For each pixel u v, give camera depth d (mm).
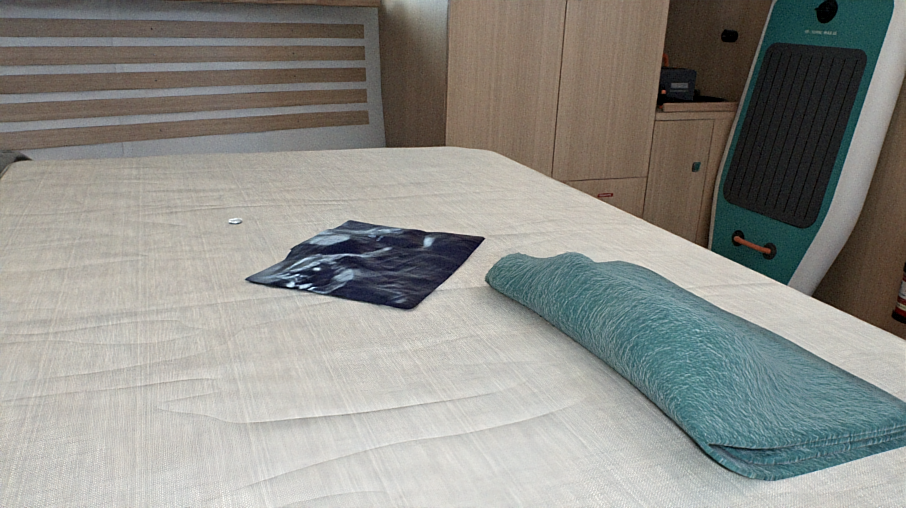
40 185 1326
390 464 563
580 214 1275
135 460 554
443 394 664
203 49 2344
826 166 2145
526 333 789
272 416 618
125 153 2223
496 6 2107
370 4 2503
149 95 2265
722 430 556
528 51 2187
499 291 860
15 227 1085
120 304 827
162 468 547
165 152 2297
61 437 578
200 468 549
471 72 2142
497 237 1118
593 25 2238
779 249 2281
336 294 860
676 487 551
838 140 2115
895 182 2147
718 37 2763
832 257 2167
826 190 2143
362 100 2701
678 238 1170
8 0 2002
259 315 807
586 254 1058
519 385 684
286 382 671
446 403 649
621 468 569
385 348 746
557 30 2199
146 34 2231
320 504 518
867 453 605
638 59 2333
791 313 880
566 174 2370
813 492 555
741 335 655
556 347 760
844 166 2096
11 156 1533
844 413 630
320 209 1225
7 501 505
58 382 659
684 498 540
